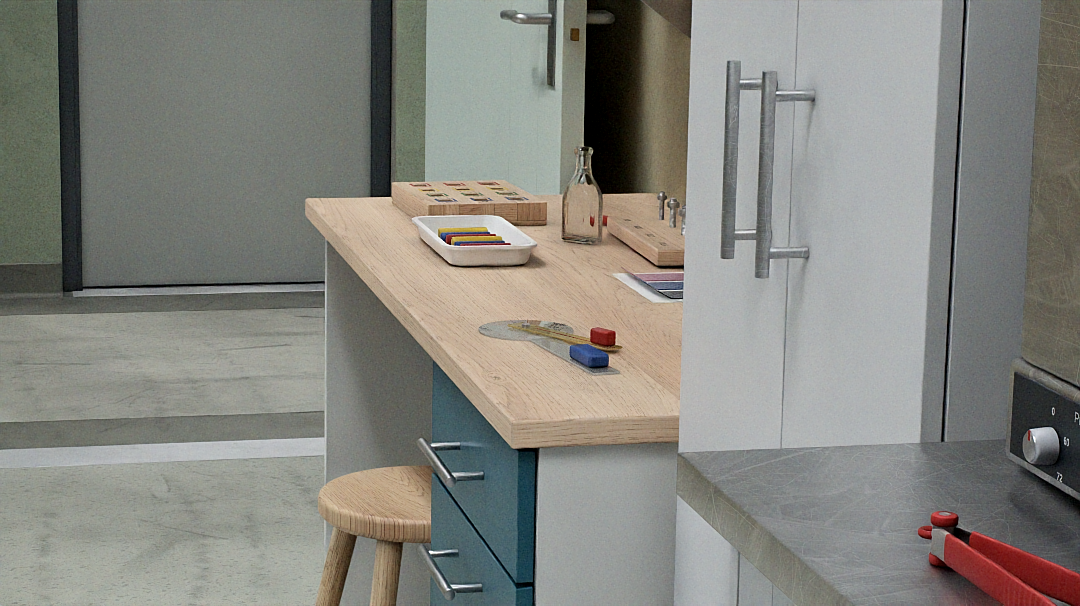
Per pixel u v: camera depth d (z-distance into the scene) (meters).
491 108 4.437
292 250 7.176
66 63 6.900
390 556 3.107
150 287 7.106
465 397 2.584
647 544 2.380
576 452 2.345
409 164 7.103
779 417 2.019
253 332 6.488
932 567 1.380
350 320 3.769
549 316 2.830
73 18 6.880
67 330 6.468
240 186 7.104
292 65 7.071
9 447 5.211
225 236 7.122
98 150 6.989
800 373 1.964
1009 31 1.673
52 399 5.666
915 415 1.724
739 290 2.117
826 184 1.893
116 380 5.878
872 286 1.800
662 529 2.381
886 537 1.439
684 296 2.284
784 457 1.625
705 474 1.577
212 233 7.112
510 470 2.371
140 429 5.392
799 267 1.960
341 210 3.625
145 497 4.833
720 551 2.192
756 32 2.053
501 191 3.610
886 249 1.771
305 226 7.171
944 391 1.722
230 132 7.067
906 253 1.733
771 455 1.630
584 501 2.356
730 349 2.147
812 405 1.938
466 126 4.669
